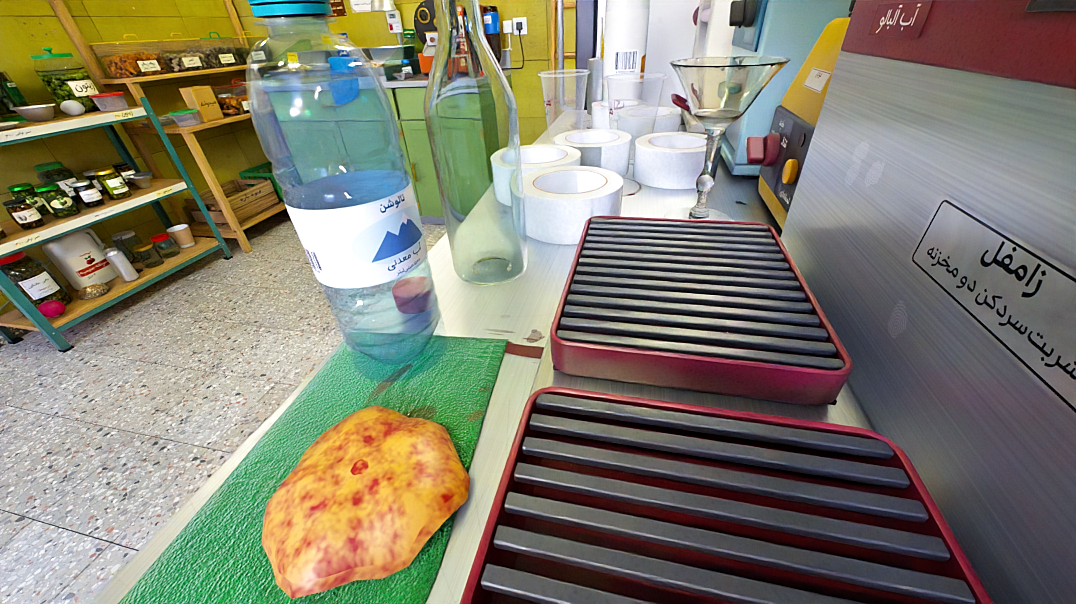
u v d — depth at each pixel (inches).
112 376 64.04
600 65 36.18
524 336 11.52
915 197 6.79
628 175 23.15
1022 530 4.54
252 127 115.15
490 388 9.84
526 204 16.20
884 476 5.46
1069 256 4.31
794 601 4.35
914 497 5.36
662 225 12.65
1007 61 5.09
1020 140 4.99
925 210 6.52
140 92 81.22
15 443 53.79
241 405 57.52
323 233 7.72
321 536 6.32
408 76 89.58
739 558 4.80
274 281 87.04
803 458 5.74
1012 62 5.01
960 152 5.91
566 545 4.94
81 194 72.42
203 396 59.37
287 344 68.66
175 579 6.63
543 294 13.28
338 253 7.96
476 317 12.40
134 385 62.06
